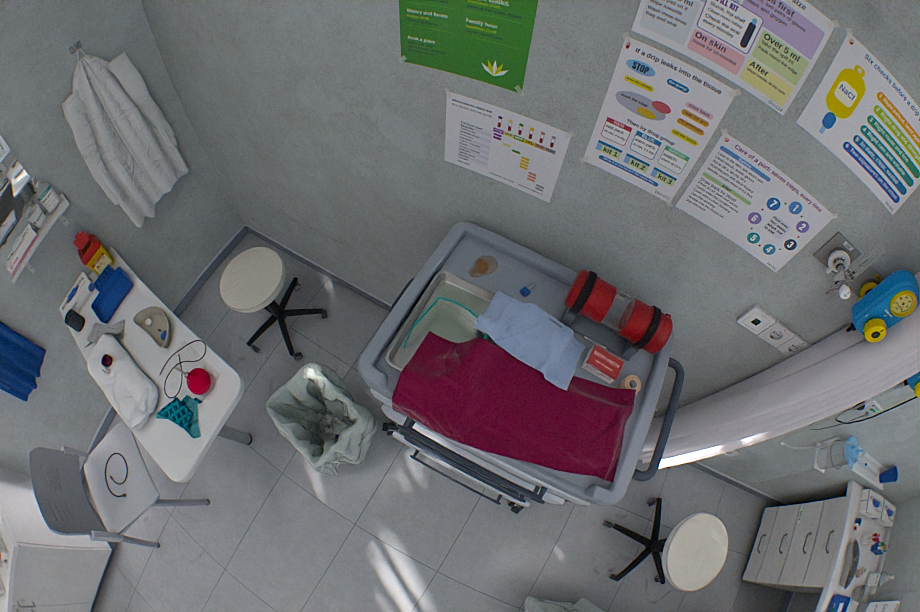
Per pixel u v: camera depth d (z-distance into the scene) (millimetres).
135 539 1087
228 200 1954
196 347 1091
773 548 1238
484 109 734
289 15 689
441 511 1584
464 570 1455
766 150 460
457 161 905
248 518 1469
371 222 1376
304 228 1746
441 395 792
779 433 771
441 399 792
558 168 772
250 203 1856
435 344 869
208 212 1845
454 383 793
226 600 1233
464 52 631
